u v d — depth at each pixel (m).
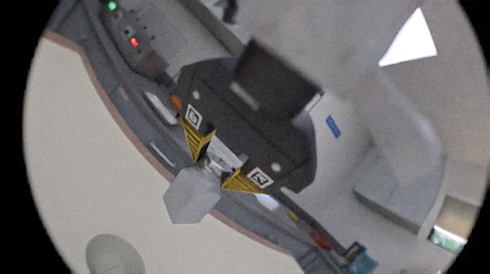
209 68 0.081
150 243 0.169
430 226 0.483
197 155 0.152
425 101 0.734
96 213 0.114
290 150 0.081
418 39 0.494
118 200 0.178
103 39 0.356
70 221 0.058
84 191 0.115
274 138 0.083
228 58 0.087
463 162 0.456
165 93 0.878
